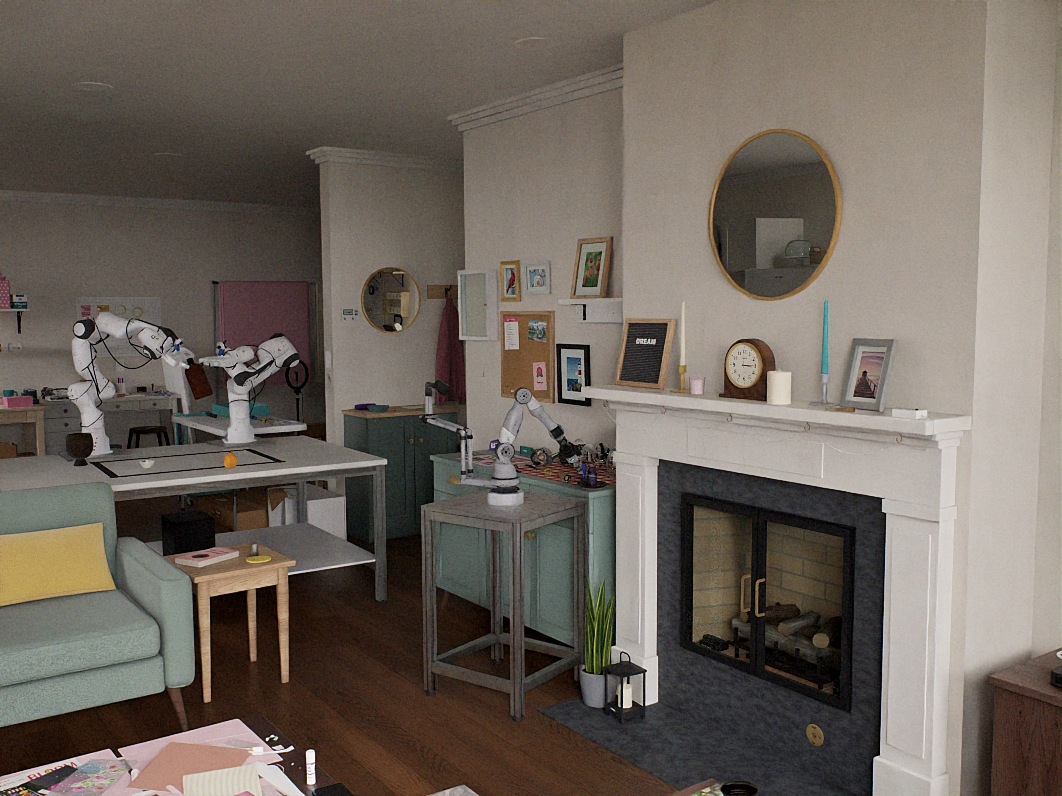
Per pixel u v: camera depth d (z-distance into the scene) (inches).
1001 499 115.26
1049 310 117.32
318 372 409.29
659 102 148.28
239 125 228.87
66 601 150.85
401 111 213.72
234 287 386.87
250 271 403.66
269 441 230.38
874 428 111.23
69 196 361.91
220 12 141.43
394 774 132.44
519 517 147.18
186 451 218.47
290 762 96.62
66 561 153.51
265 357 220.22
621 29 151.42
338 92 194.46
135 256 378.05
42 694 133.88
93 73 177.52
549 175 194.86
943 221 112.22
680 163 145.46
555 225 194.22
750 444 133.43
